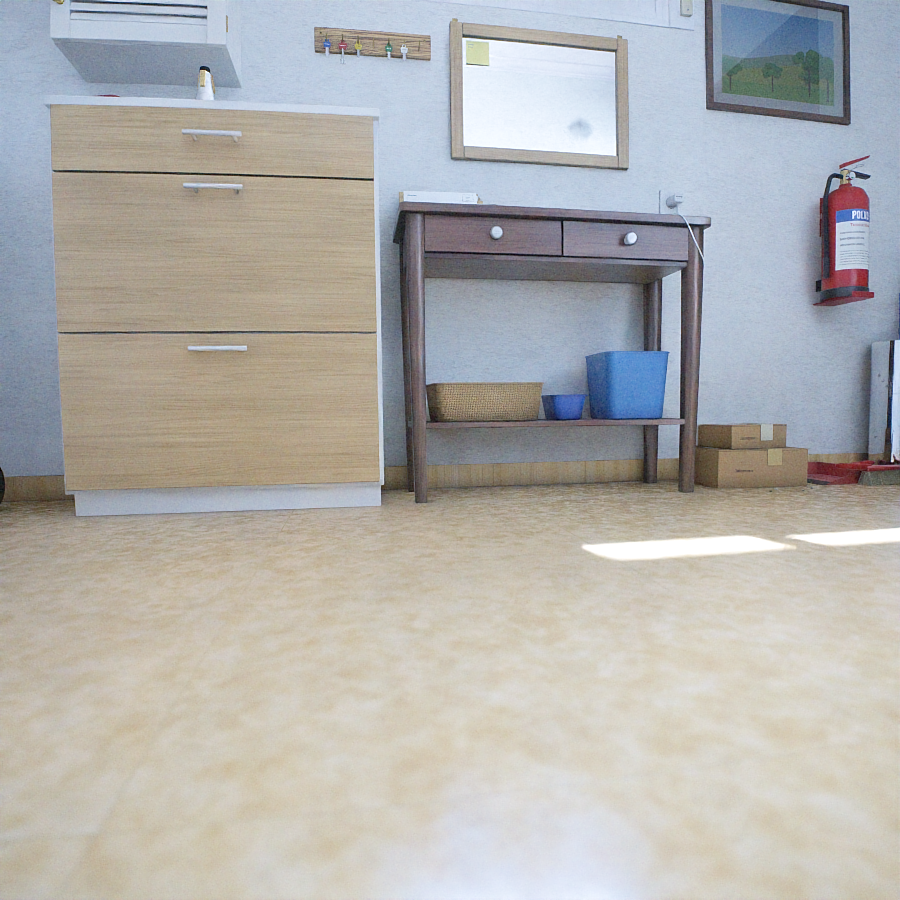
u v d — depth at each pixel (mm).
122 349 1396
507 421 1647
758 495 1656
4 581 887
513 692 533
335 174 1444
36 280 1675
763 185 2019
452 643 648
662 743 446
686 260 1665
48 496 1714
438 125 1826
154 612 752
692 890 304
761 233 2031
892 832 339
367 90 1784
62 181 1345
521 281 1906
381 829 357
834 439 2140
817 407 2118
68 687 543
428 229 1542
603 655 610
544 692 532
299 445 1480
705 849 334
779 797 377
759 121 1999
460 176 1849
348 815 370
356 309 1478
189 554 1058
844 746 431
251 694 533
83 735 461
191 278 1409
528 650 626
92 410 1395
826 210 1945
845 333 2115
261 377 1453
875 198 2096
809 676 548
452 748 445
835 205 1932
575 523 1302
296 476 1485
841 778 394
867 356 2137
